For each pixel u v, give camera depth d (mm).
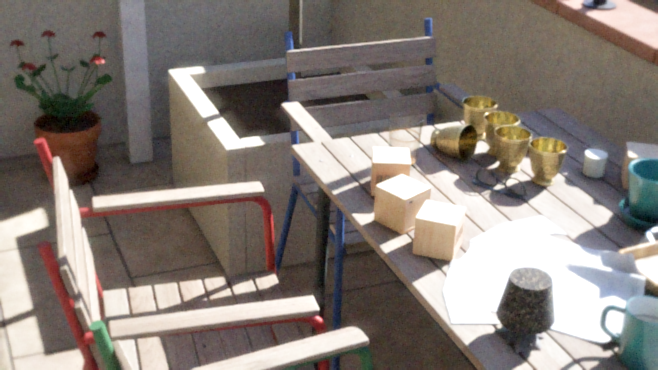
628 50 2396
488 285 1788
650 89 2360
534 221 2008
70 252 1794
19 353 2751
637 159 2024
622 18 2506
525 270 1623
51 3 3656
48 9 3661
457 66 3212
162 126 4049
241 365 1665
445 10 3230
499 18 2934
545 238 1947
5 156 3845
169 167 3818
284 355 1693
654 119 2363
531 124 2460
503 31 2924
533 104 2834
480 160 2264
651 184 1939
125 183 3686
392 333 2894
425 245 1863
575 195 2123
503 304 1612
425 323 2945
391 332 2898
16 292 3019
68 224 1890
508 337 1639
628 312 1559
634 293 1771
